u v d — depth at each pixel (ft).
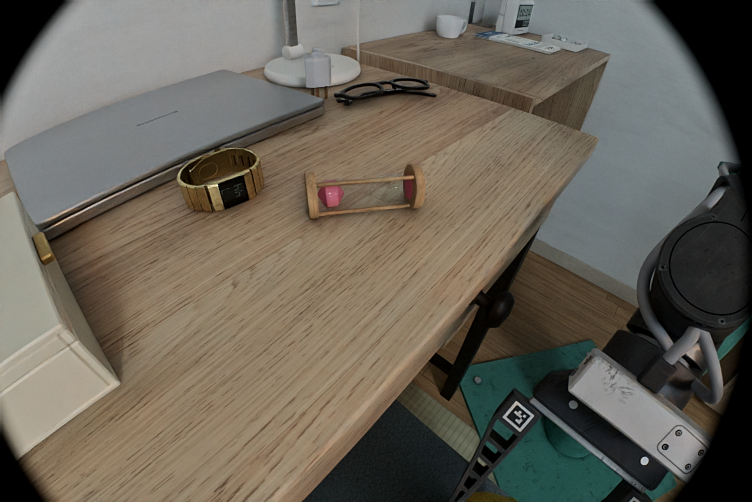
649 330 0.644
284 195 0.913
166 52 1.440
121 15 1.218
